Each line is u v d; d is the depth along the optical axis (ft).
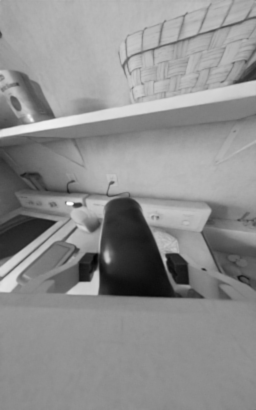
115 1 0.807
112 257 0.225
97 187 2.426
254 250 2.022
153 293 0.178
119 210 0.379
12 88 0.883
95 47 0.989
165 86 0.602
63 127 0.793
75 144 1.759
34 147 2.047
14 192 2.860
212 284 0.173
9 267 1.366
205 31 0.443
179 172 1.664
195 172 1.599
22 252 1.557
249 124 1.095
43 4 0.896
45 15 0.932
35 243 1.693
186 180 1.732
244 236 1.846
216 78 0.543
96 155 1.824
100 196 2.155
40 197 2.496
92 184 2.395
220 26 0.427
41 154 2.132
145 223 0.328
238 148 1.260
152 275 0.195
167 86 0.602
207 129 1.207
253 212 1.847
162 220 1.794
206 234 2.075
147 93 0.641
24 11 0.945
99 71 1.094
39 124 0.802
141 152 1.589
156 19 0.817
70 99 1.334
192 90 0.596
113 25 0.883
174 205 1.659
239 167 1.402
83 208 1.522
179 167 1.606
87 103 1.319
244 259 1.950
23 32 1.035
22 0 0.907
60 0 0.862
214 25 0.429
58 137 1.399
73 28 0.944
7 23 1.020
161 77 0.578
